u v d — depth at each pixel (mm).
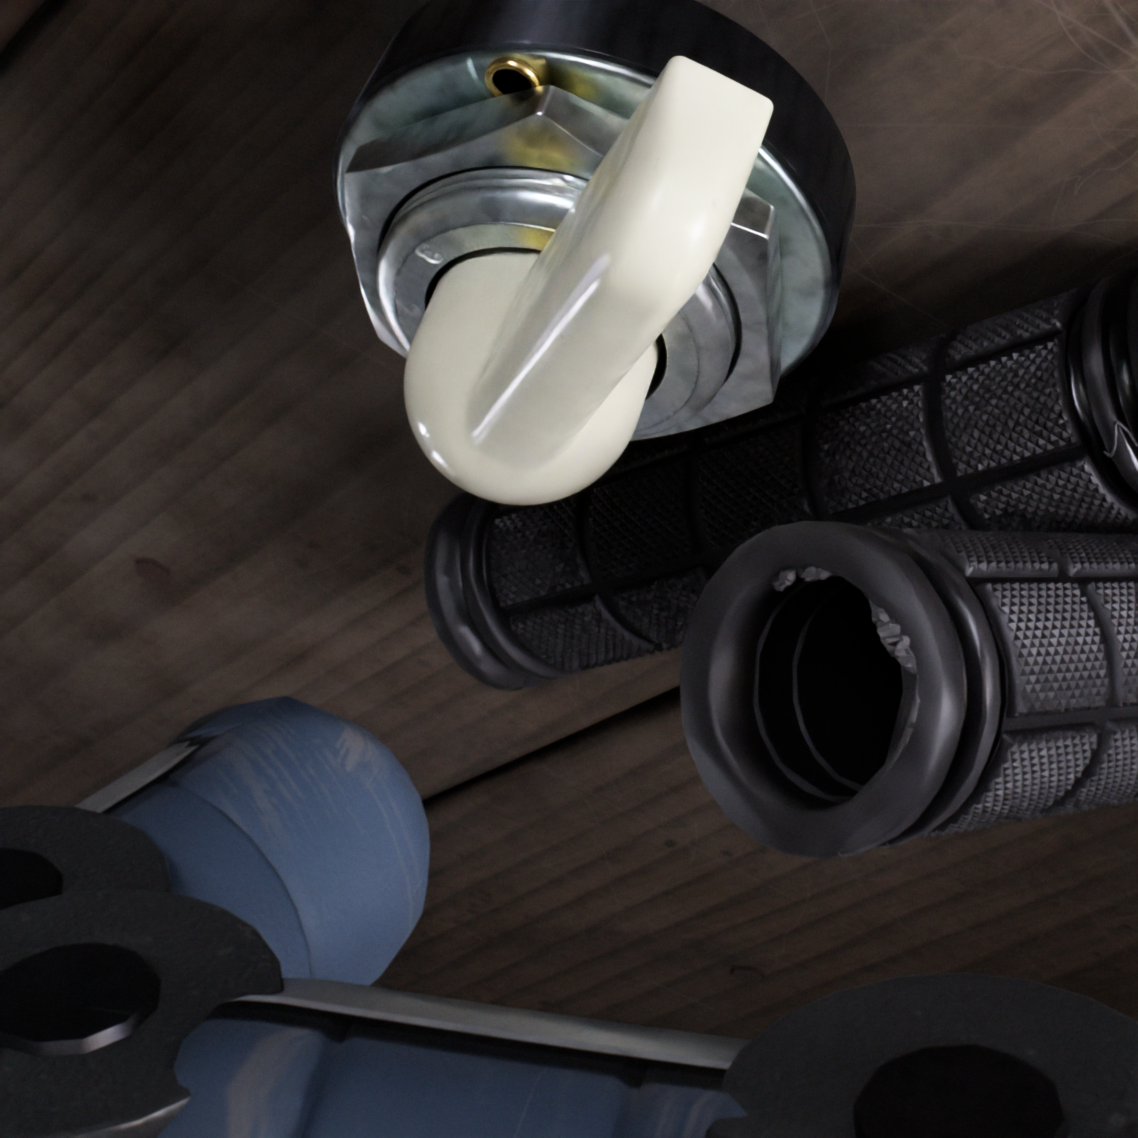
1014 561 216
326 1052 75
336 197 253
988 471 261
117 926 83
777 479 279
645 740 380
